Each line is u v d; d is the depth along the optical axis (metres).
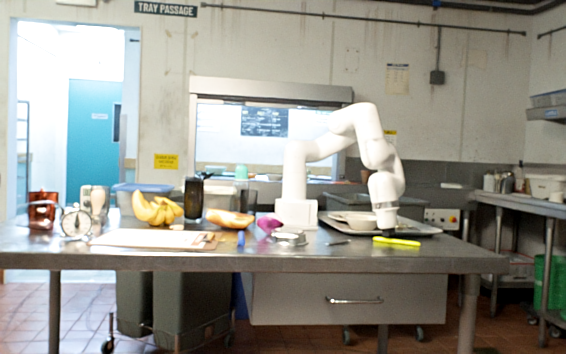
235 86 3.710
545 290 2.901
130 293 2.501
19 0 3.608
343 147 1.597
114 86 6.982
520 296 4.030
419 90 4.104
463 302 1.293
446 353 2.784
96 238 1.226
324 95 3.815
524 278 3.660
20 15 3.606
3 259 1.058
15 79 3.738
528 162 4.201
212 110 5.678
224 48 3.847
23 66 5.668
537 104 3.346
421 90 4.107
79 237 1.206
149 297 2.517
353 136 1.507
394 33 4.041
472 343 1.291
